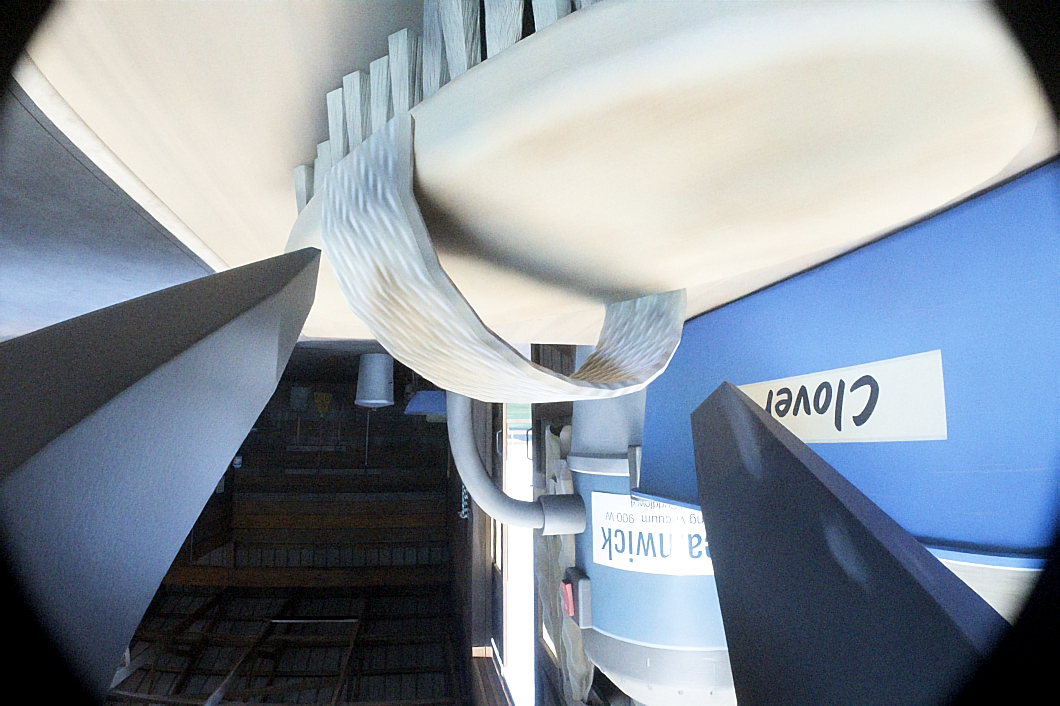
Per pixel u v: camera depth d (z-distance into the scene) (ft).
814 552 0.190
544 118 0.209
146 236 7.779
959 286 0.523
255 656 18.430
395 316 0.288
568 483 4.232
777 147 0.222
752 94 0.187
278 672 21.177
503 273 0.399
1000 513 0.435
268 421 28.214
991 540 0.438
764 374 0.848
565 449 4.641
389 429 29.510
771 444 0.223
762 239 0.332
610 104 0.197
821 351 0.728
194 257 8.823
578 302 0.488
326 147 0.433
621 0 0.191
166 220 0.591
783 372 0.803
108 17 0.274
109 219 7.061
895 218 0.293
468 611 17.686
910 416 0.565
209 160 0.458
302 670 21.668
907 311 0.590
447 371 0.318
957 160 0.223
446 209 0.286
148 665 19.966
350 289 0.297
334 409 29.113
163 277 9.890
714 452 0.259
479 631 15.948
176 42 0.307
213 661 21.299
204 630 23.294
